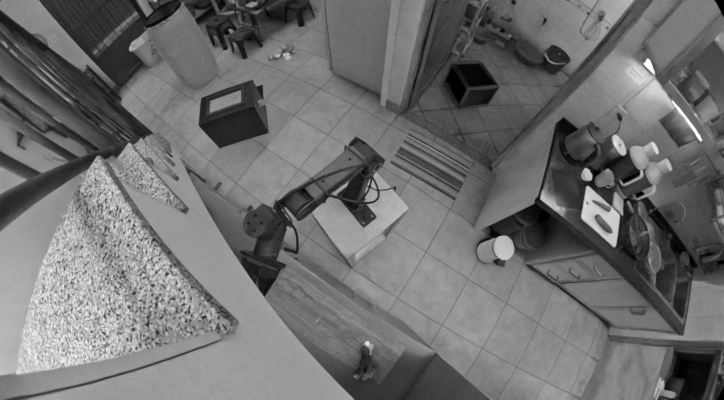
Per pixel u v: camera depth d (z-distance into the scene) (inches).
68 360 4.73
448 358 59.64
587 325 59.50
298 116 84.08
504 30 99.40
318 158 78.72
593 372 53.28
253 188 75.61
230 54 97.22
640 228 36.93
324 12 63.33
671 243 34.84
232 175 77.11
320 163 78.15
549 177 40.91
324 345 32.88
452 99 86.94
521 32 96.74
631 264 34.59
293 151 79.60
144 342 5.47
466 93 77.54
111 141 17.15
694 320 24.53
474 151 79.81
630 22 19.03
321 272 51.19
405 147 79.70
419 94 81.76
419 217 72.64
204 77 87.51
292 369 6.67
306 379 6.56
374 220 40.85
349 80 89.42
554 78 94.91
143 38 89.16
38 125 43.12
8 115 3.92
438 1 44.17
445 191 74.94
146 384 2.49
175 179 23.00
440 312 63.98
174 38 64.02
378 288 66.37
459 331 62.05
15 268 15.28
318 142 80.58
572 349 57.35
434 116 84.14
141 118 87.27
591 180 40.87
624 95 28.58
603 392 49.63
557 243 55.30
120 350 5.27
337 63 82.58
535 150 52.77
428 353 32.37
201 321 5.83
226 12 103.09
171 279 6.17
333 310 34.55
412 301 65.13
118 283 6.01
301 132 81.90
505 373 57.02
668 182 30.17
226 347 5.42
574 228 38.07
